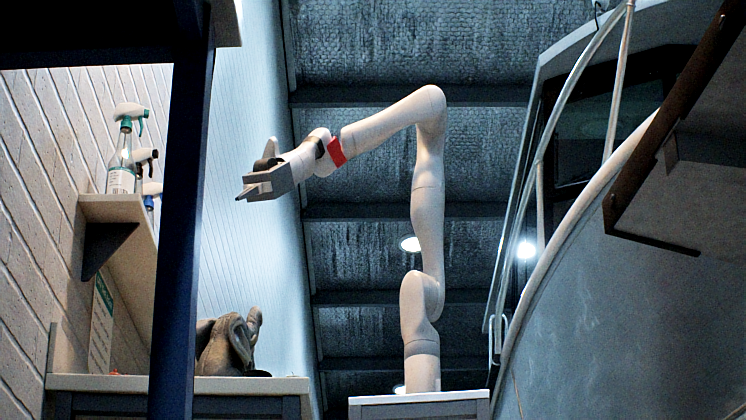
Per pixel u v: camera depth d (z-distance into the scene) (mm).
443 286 2528
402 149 9672
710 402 3671
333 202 10485
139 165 2742
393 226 10846
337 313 12472
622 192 1172
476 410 2171
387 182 10123
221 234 4885
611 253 3959
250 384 2141
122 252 2633
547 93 5273
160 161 3443
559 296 4353
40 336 2121
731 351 3578
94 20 1137
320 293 12014
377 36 8379
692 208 1179
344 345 13206
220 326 2396
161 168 3460
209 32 1126
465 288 12019
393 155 9729
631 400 3996
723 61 947
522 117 9299
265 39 6979
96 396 2139
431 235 2558
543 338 4565
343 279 11774
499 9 8114
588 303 4156
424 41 8443
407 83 8942
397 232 10939
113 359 2764
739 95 992
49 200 2199
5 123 1909
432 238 2559
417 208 2569
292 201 9398
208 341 2414
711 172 1050
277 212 7870
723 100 999
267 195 2473
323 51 8526
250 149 6100
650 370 3888
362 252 11246
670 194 1152
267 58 7120
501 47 8503
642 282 3849
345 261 11427
